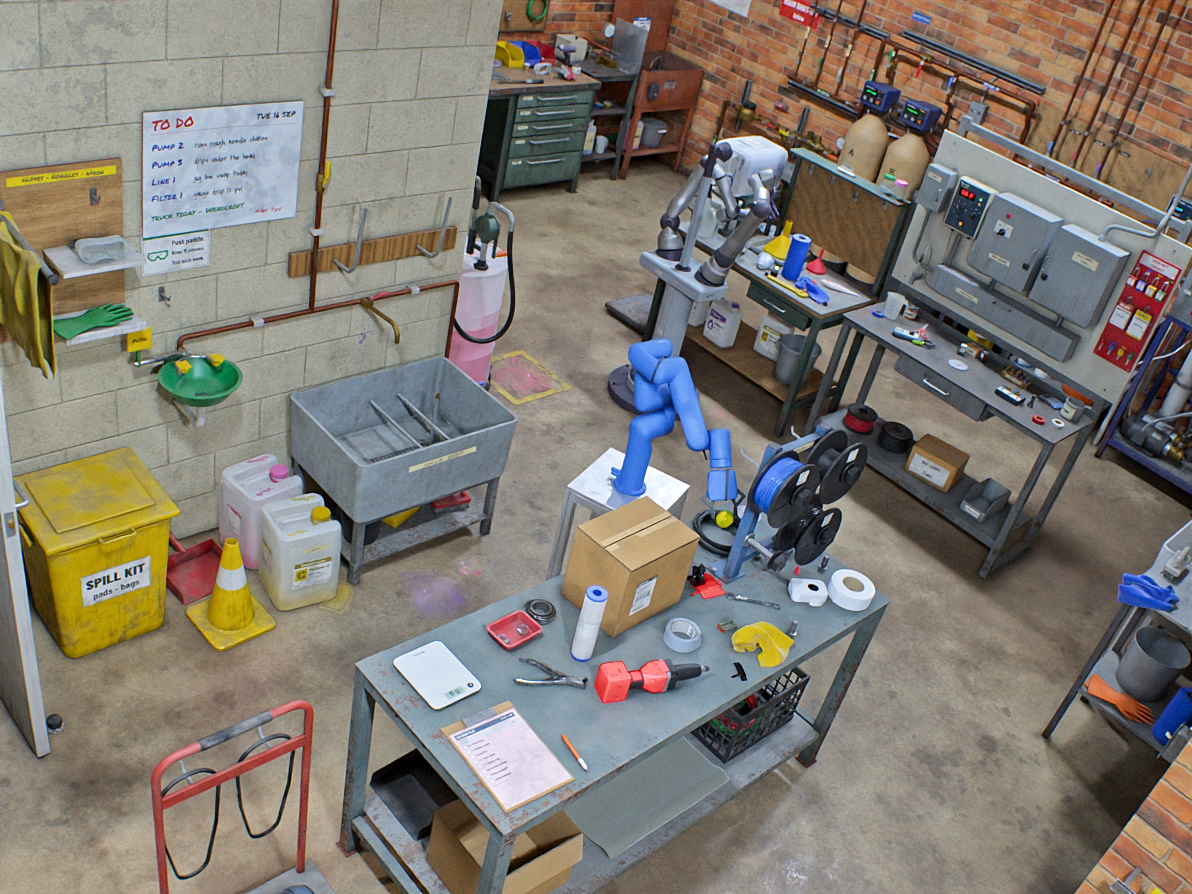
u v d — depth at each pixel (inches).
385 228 177.86
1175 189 264.96
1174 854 115.52
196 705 156.68
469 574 191.92
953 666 198.17
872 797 168.98
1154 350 257.45
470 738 118.89
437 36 164.15
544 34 337.69
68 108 132.63
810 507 151.68
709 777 154.62
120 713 152.54
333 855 141.87
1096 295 201.82
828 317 236.17
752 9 342.19
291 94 153.02
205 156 148.72
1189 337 272.86
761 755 161.44
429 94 169.13
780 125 339.24
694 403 149.95
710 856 154.10
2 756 142.42
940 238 228.60
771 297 241.40
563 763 118.96
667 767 155.69
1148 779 184.03
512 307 215.43
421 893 132.06
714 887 150.00
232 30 141.78
